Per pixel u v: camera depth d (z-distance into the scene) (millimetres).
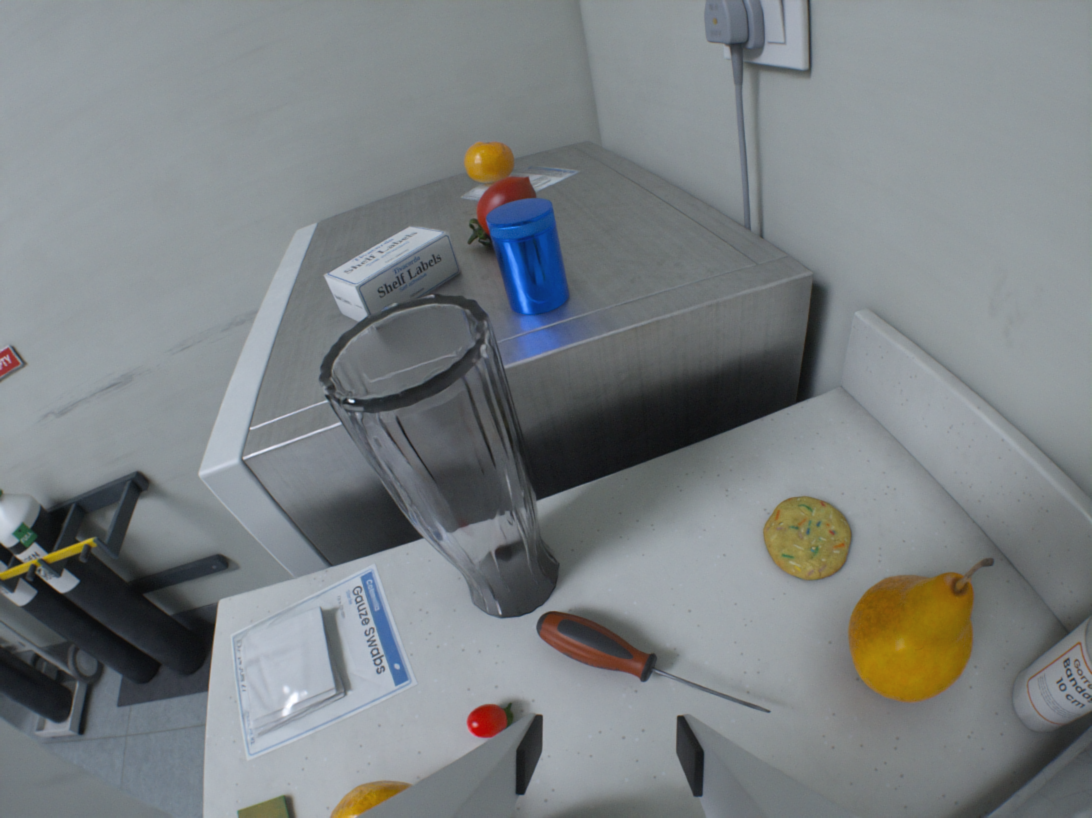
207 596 1265
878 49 265
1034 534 246
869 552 309
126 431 890
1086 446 213
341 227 709
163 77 562
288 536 400
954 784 188
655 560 340
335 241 663
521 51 726
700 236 470
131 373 825
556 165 730
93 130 557
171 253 732
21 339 685
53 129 523
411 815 52
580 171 685
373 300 432
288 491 372
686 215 515
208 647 1275
